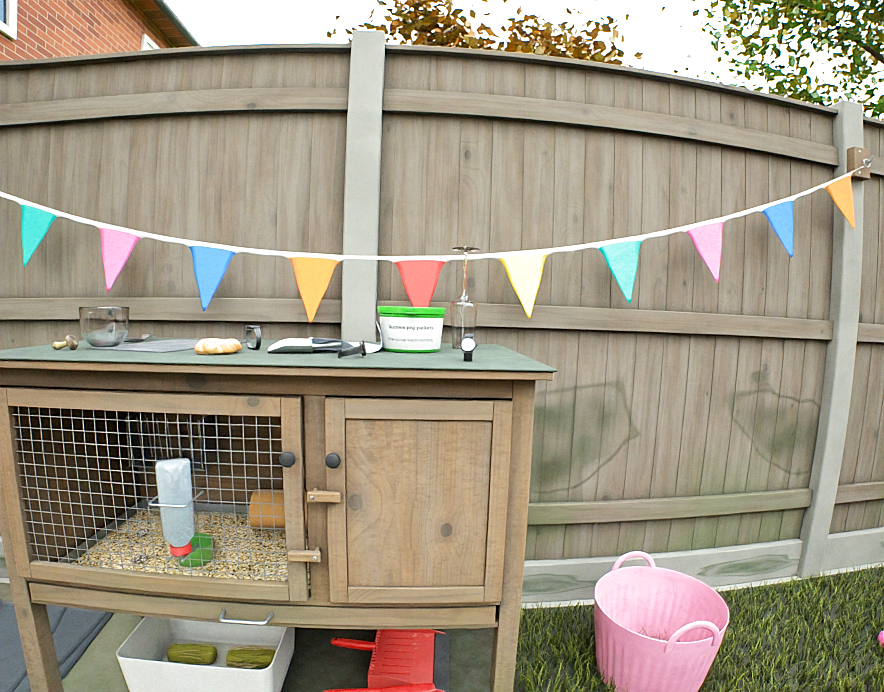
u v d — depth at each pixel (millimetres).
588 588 1552
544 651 1296
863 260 1529
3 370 778
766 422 1563
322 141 1357
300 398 812
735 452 1564
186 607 852
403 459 837
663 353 1504
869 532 1640
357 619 878
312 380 825
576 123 1384
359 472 834
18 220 1304
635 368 1502
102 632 1219
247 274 1383
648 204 1448
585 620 1441
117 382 799
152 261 1357
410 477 841
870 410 1598
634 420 1521
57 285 1337
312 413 832
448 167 1394
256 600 862
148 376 803
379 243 1402
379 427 828
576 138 1411
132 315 1347
